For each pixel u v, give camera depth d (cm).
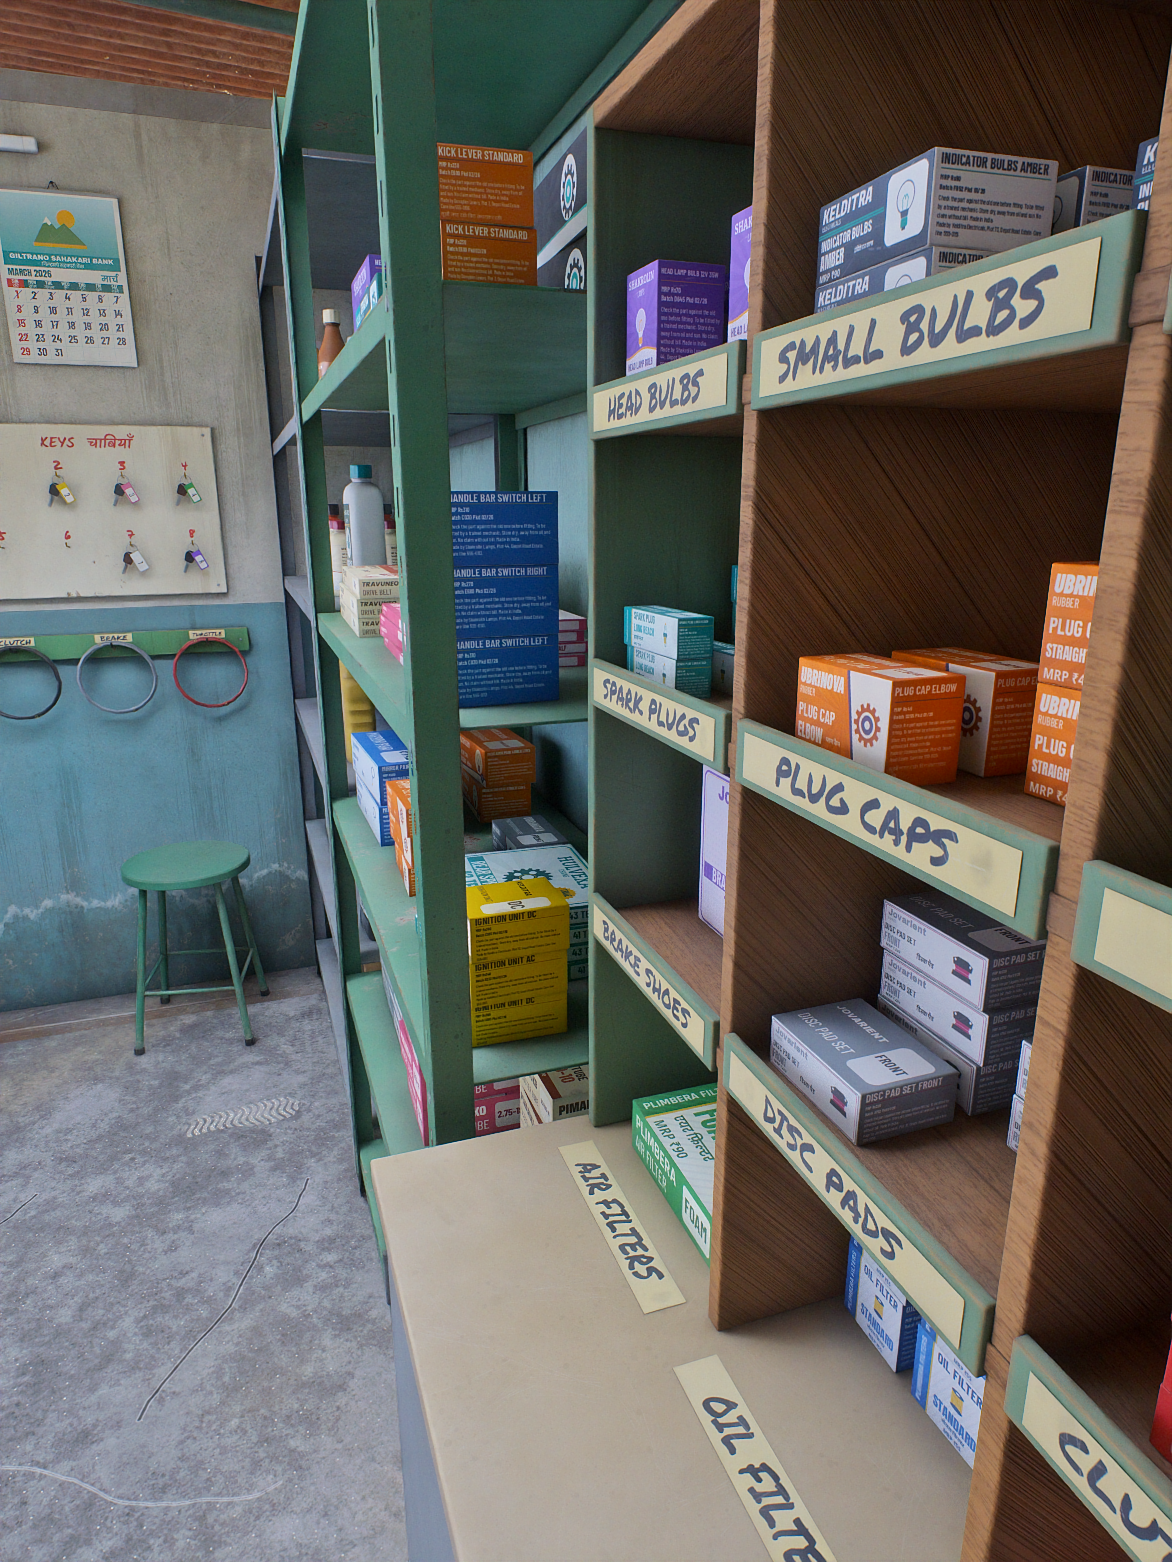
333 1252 175.4
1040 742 41.9
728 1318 62.2
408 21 63.0
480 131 137.7
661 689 59.9
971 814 35.1
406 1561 123.9
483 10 104.2
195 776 260.5
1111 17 47.7
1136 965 28.9
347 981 177.2
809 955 56.7
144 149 221.3
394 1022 161.1
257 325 237.8
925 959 53.3
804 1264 63.2
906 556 51.9
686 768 76.7
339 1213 185.1
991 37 46.0
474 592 82.2
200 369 236.3
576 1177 76.6
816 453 48.6
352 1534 127.2
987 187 37.7
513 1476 53.1
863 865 56.3
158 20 244.9
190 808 262.2
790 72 43.4
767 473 48.0
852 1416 56.5
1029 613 55.5
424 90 64.3
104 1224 182.6
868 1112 48.3
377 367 108.4
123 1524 128.7
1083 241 28.3
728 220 66.7
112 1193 190.9
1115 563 28.8
